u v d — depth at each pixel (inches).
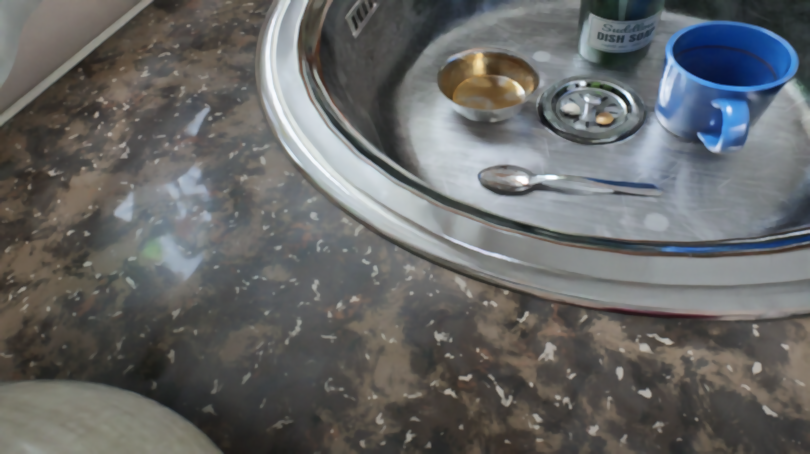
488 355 7.08
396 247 8.41
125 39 13.49
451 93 18.41
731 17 18.87
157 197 9.63
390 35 17.98
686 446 6.14
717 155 15.57
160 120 11.13
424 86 18.94
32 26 11.96
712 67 16.65
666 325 7.13
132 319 7.96
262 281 8.20
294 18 13.27
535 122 17.35
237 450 6.57
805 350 6.74
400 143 16.94
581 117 17.40
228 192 9.55
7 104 11.76
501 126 17.31
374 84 17.06
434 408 6.68
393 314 7.62
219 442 6.65
